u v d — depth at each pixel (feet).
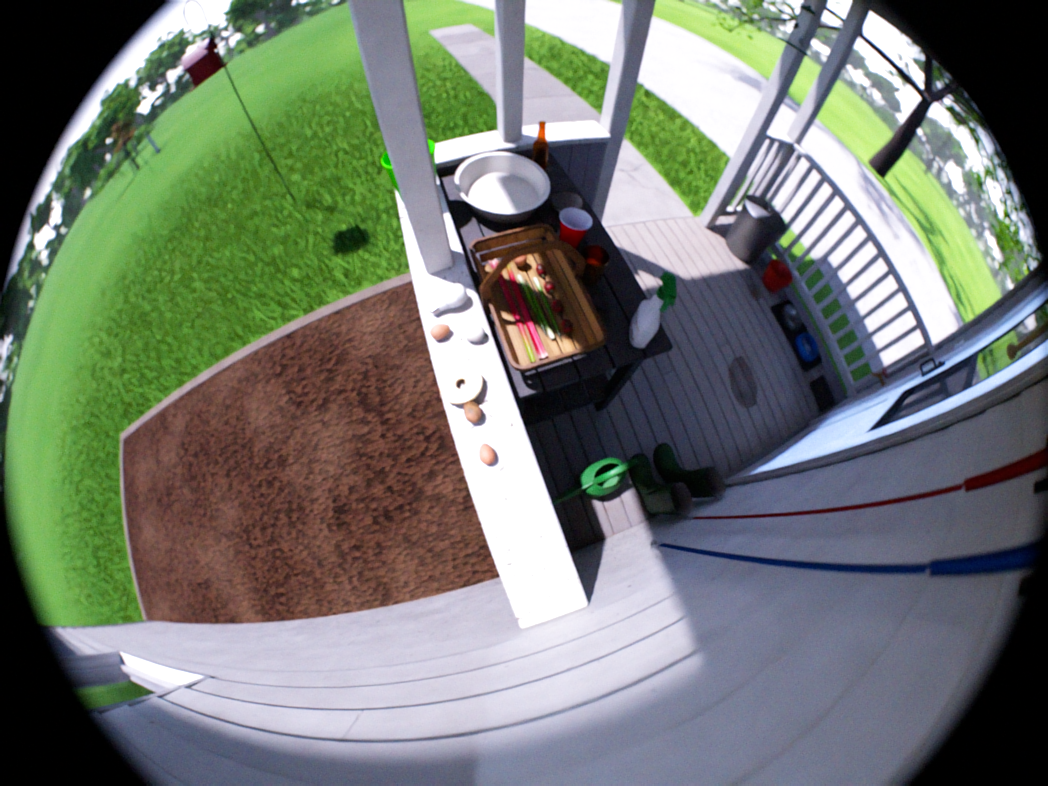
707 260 6.476
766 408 5.538
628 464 4.245
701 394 5.572
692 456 5.260
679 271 6.326
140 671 1.014
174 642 2.212
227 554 4.446
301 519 4.790
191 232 7.014
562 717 0.957
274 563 4.516
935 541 0.534
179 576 4.102
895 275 3.267
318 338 5.731
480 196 3.602
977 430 0.658
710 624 1.254
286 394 5.402
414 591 4.581
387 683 1.632
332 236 6.511
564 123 3.883
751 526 2.331
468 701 1.258
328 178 7.073
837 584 0.890
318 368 5.558
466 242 3.393
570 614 2.245
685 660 1.045
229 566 4.380
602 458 5.230
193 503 4.650
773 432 5.406
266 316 5.763
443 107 8.219
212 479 4.842
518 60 2.506
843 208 3.892
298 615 4.280
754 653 0.854
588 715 0.925
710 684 0.822
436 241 2.627
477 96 8.456
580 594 2.267
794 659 0.666
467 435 2.585
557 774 0.613
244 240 6.462
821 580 0.999
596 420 5.398
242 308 5.771
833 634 0.637
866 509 1.253
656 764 0.535
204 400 5.303
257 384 5.442
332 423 5.282
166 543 4.275
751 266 6.538
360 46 0.911
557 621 2.192
